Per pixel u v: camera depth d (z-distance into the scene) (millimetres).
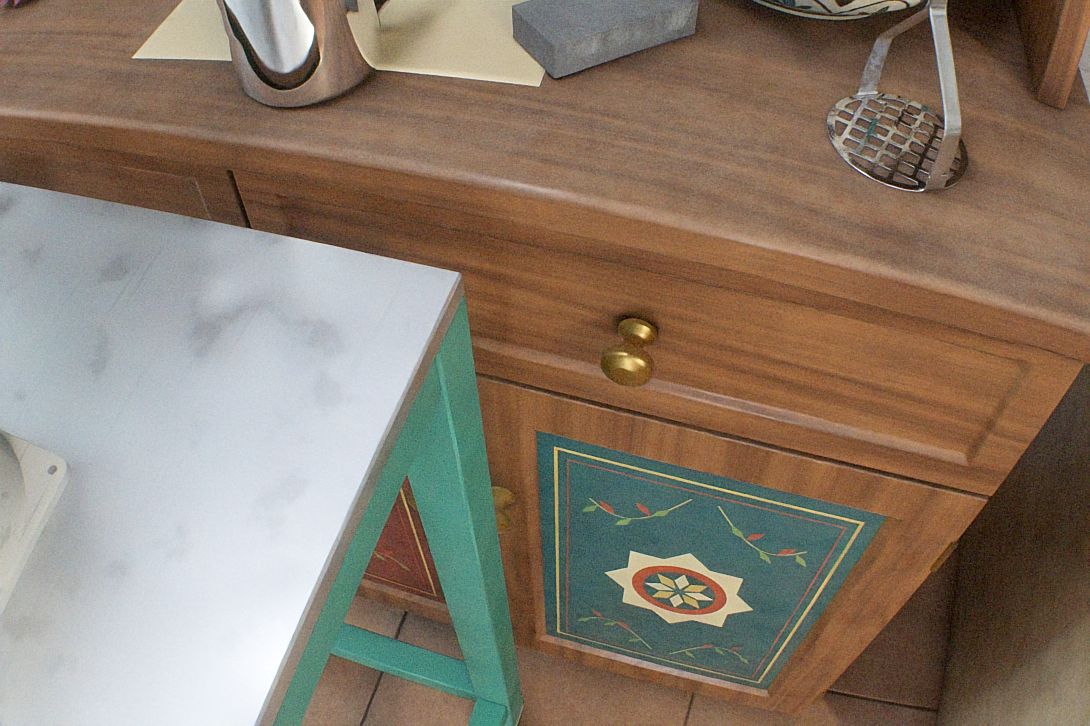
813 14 541
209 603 343
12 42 586
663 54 518
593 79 504
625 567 838
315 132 485
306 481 376
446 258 558
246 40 461
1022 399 481
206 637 334
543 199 454
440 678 970
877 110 485
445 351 444
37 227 477
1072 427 901
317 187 534
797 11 542
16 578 345
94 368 414
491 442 712
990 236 428
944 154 424
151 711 315
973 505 579
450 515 580
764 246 431
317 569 352
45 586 345
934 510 598
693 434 617
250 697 320
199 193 582
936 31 398
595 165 461
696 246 445
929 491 582
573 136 475
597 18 499
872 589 717
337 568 365
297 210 565
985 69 517
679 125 479
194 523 364
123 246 463
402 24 546
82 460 383
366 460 381
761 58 516
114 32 572
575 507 771
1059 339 406
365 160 472
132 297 440
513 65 514
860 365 515
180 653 330
